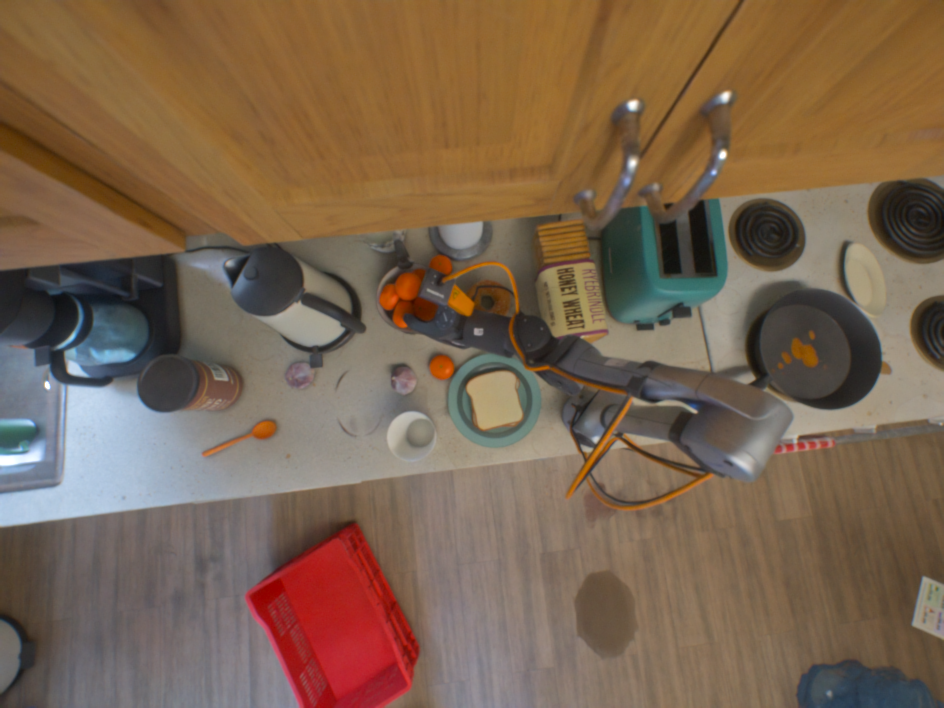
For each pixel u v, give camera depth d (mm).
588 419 669
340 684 1506
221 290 818
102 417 772
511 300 830
